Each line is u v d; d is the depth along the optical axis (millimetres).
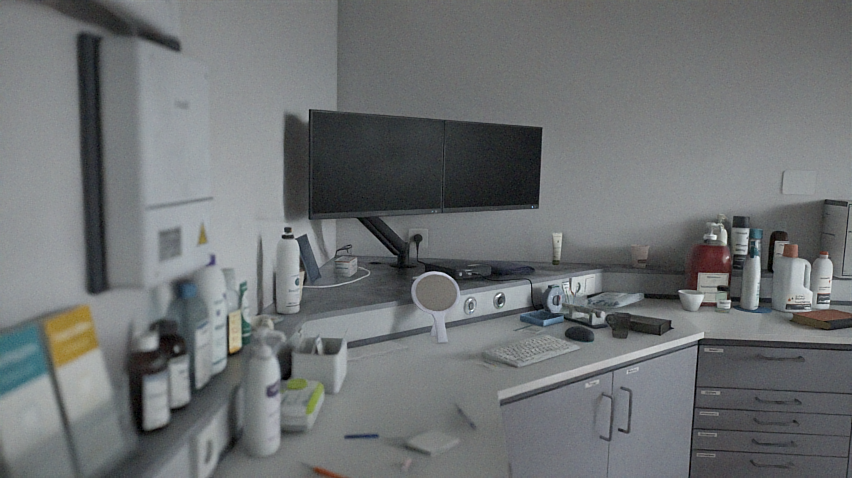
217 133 1500
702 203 2827
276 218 1992
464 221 2893
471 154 2485
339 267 2412
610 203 2849
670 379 2168
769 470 2302
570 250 2882
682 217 2839
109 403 945
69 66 940
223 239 1558
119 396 1105
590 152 2828
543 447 1779
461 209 2482
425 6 2796
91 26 991
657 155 2814
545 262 2869
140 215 988
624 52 2773
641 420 2081
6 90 814
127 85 965
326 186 2079
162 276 1040
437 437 1314
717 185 2815
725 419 2289
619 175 2833
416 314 2096
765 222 2822
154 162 1002
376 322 1992
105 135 976
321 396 1457
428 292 2044
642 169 2825
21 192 847
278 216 2013
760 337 2230
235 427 1280
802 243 2824
